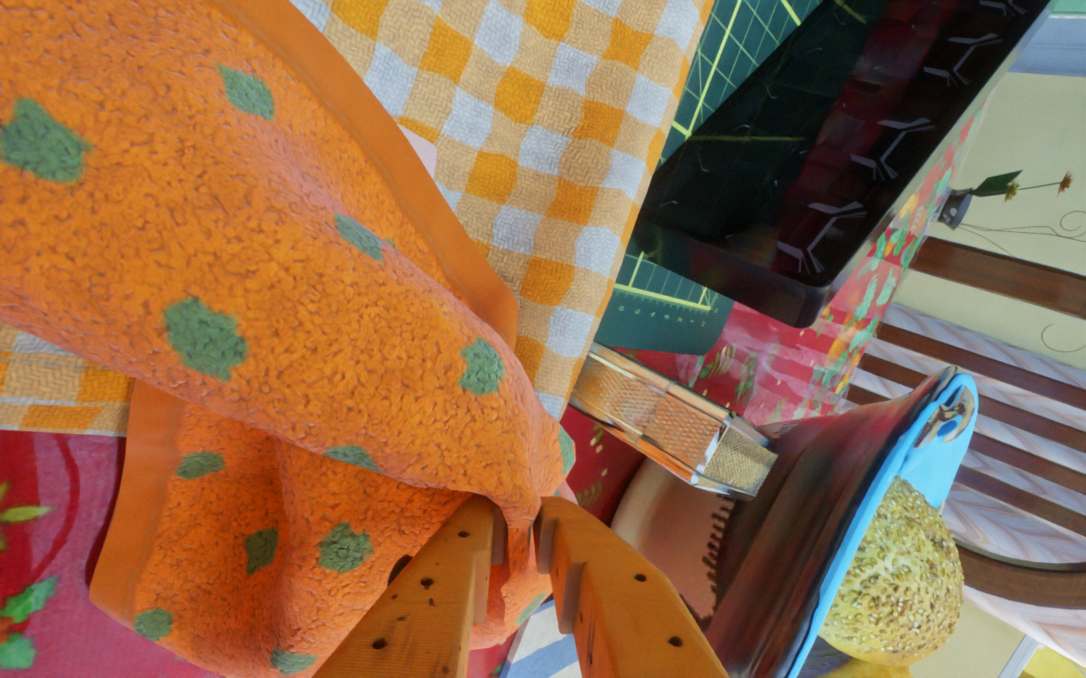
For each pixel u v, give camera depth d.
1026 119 1.498
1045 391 0.540
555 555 0.085
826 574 0.144
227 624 0.107
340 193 0.088
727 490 0.113
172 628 0.108
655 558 0.220
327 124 0.085
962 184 1.584
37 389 0.081
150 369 0.066
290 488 0.091
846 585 0.180
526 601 0.094
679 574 0.202
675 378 0.238
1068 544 1.388
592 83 0.112
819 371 0.381
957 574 0.191
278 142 0.076
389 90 0.095
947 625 0.183
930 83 0.158
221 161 0.066
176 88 0.066
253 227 0.066
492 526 0.084
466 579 0.072
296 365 0.068
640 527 0.236
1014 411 0.553
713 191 0.157
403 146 0.094
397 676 0.058
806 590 0.145
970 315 1.559
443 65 0.100
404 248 0.100
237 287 0.064
